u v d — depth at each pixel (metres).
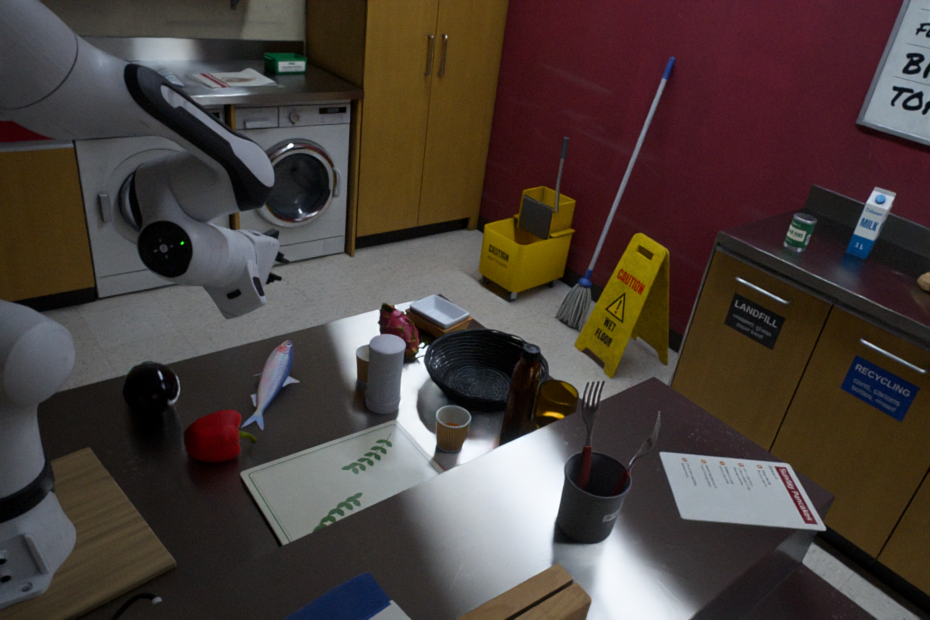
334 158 3.583
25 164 2.665
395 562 0.843
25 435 0.827
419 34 3.546
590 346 3.323
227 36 3.536
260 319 3.206
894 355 2.122
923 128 2.465
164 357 2.855
